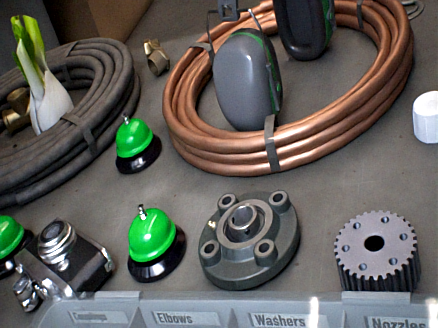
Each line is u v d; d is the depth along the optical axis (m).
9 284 0.715
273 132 0.665
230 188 0.698
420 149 0.630
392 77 0.693
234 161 0.695
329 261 0.557
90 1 1.748
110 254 0.687
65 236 0.655
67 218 0.777
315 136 0.663
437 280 0.501
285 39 0.859
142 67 1.062
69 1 1.753
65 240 0.652
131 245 0.626
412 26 0.824
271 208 0.599
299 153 0.673
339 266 0.509
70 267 0.639
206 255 0.579
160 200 0.731
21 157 0.832
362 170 0.637
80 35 1.803
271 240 0.562
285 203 0.598
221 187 0.706
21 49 0.874
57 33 1.827
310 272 0.556
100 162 0.858
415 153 0.628
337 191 0.626
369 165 0.639
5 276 0.726
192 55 0.923
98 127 0.869
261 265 0.554
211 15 1.833
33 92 0.905
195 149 0.735
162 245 0.622
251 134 0.710
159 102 0.934
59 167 0.844
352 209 0.598
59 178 0.839
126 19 1.938
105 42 1.067
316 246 0.578
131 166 0.798
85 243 0.662
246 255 0.569
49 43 1.702
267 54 0.699
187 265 0.624
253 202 0.615
